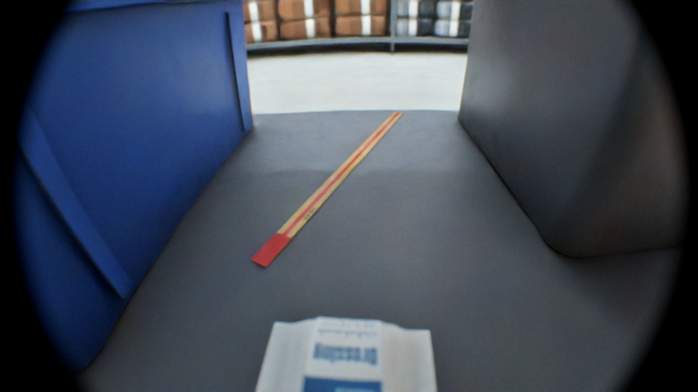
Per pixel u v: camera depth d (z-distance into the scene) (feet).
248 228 0.701
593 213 0.487
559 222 0.558
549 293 0.504
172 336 0.456
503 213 0.715
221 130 0.931
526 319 0.465
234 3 0.905
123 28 0.437
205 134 0.822
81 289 0.382
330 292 0.543
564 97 0.521
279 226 0.705
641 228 0.503
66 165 0.355
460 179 0.854
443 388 0.384
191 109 0.729
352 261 0.606
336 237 0.668
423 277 0.563
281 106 3.248
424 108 3.039
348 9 5.622
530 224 0.674
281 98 3.521
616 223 0.494
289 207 0.767
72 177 0.368
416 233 0.670
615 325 0.424
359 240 0.658
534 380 0.374
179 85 0.657
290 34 5.954
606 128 0.416
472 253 0.609
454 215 0.717
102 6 0.349
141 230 0.550
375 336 0.339
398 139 1.096
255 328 0.479
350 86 3.858
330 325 0.359
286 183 0.865
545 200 0.608
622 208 0.469
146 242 0.567
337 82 4.073
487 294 0.519
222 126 0.936
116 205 0.473
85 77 0.372
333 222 0.712
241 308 0.512
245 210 0.762
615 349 0.388
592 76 0.433
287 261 0.610
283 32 5.896
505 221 0.689
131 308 0.499
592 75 0.432
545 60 0.572
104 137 0.433
